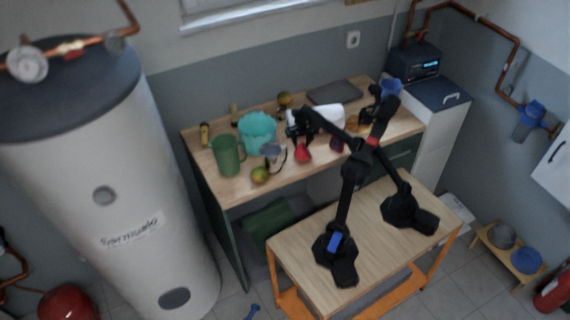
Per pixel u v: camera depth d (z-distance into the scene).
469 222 2.463
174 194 1.405
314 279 1.515
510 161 2.178
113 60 1.008
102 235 1.254
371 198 1.772
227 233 1.767
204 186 1.793
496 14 1.819
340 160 1.715
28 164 0.943
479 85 2.126
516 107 1.890
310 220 1.684
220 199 1.531
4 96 0.904
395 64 2.016
